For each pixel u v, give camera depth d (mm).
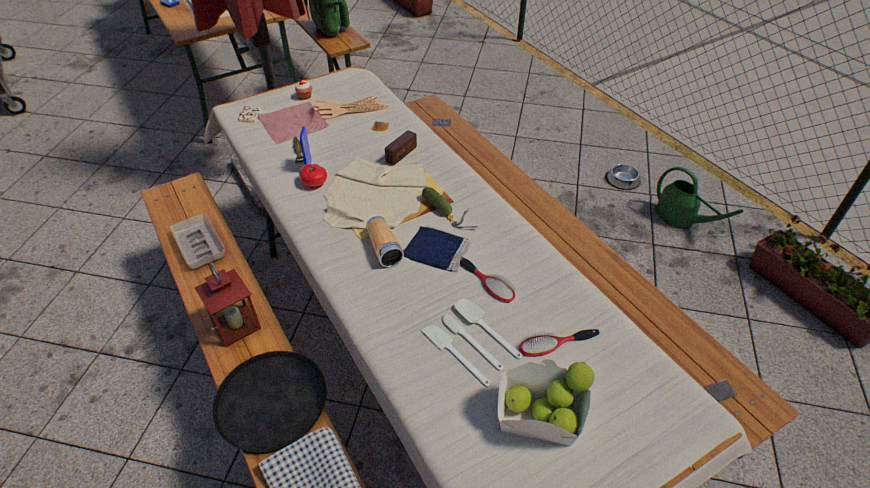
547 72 4253
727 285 2815
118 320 2708
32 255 3008
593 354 1642
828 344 2573
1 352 2591
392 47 4550
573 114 3867
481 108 3929
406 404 1531
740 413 1831
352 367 2516
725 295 2772
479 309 1737
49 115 3937
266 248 3024
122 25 4869
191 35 3050
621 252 2977
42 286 2859
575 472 1407
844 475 2166
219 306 1900
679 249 2987
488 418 1508
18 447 2279
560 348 1657
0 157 3601
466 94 4056
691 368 1947
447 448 1445
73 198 3321
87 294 2821
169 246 2376
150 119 3879
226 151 3620
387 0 5165
